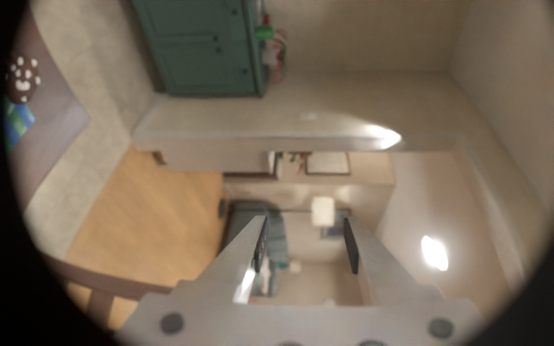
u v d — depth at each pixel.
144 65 1.784
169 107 1.861
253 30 1.545
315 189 3.589
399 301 0.071
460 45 1.930
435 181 2.355
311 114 1.735
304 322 0.057
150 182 1.849
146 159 1.808
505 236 1.041
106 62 1.401
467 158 1.396
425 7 1.796
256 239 0.113
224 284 0.081
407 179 3.055
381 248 0.104
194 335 0.052
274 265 4.751
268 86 2.030
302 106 1.815
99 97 1.352
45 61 0.363
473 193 1.323
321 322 0.057
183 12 1.486
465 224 1.829
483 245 1.588
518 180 1.249
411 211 2.900
